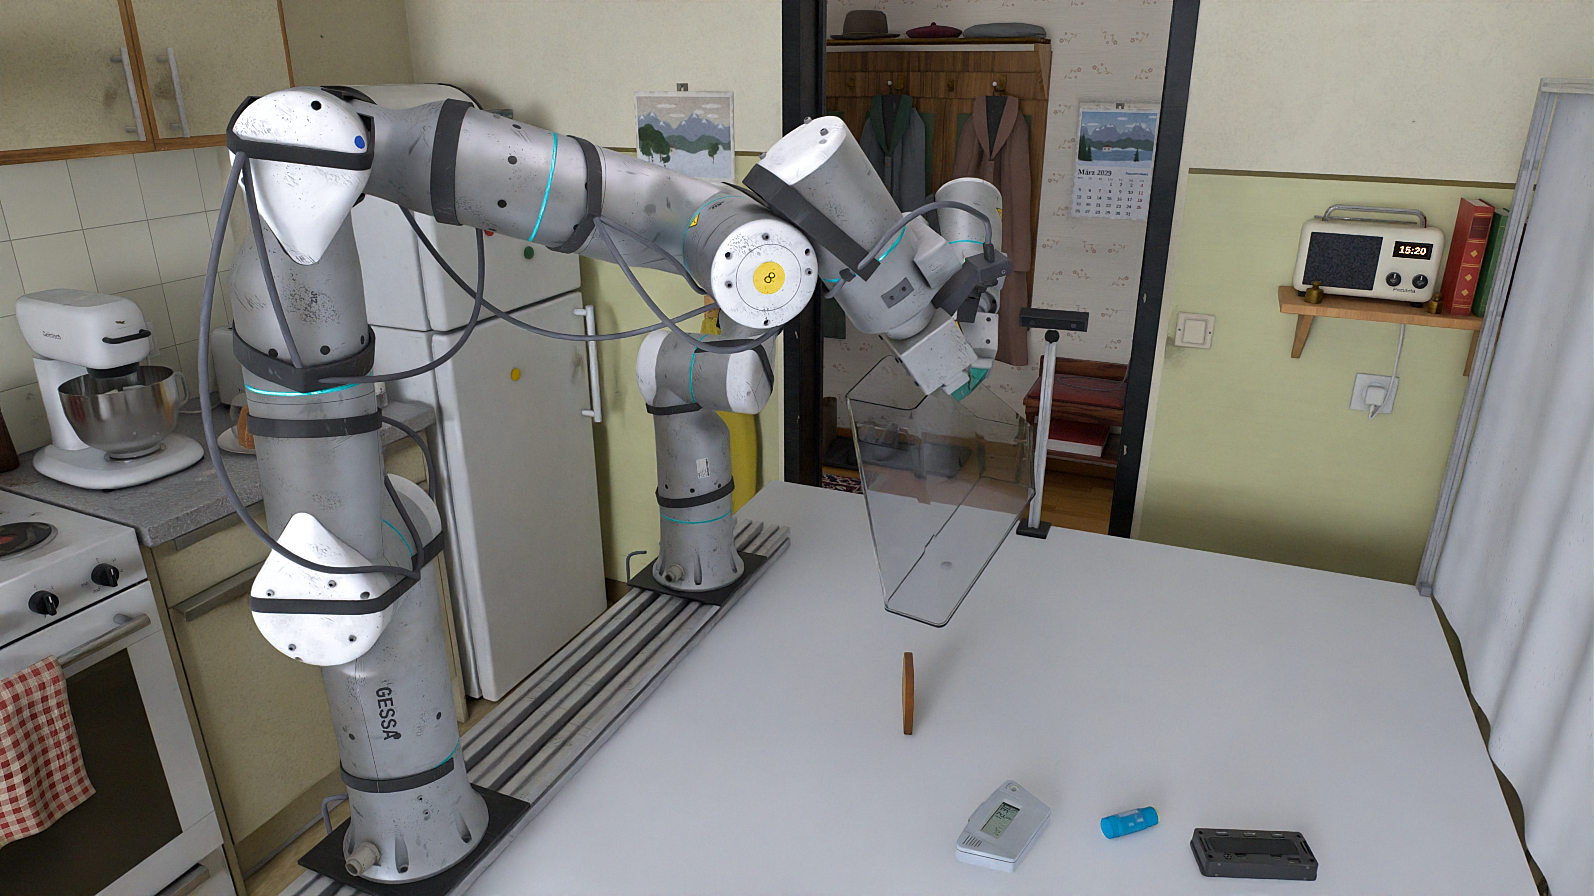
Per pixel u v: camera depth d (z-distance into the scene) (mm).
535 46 2673
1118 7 3601
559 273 2631
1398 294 1918
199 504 1783
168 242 2257
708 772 1276
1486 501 1521
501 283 2422
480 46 2745
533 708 1359
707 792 1240
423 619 1000
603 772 1276
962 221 1315
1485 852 1129
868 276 892
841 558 1840
